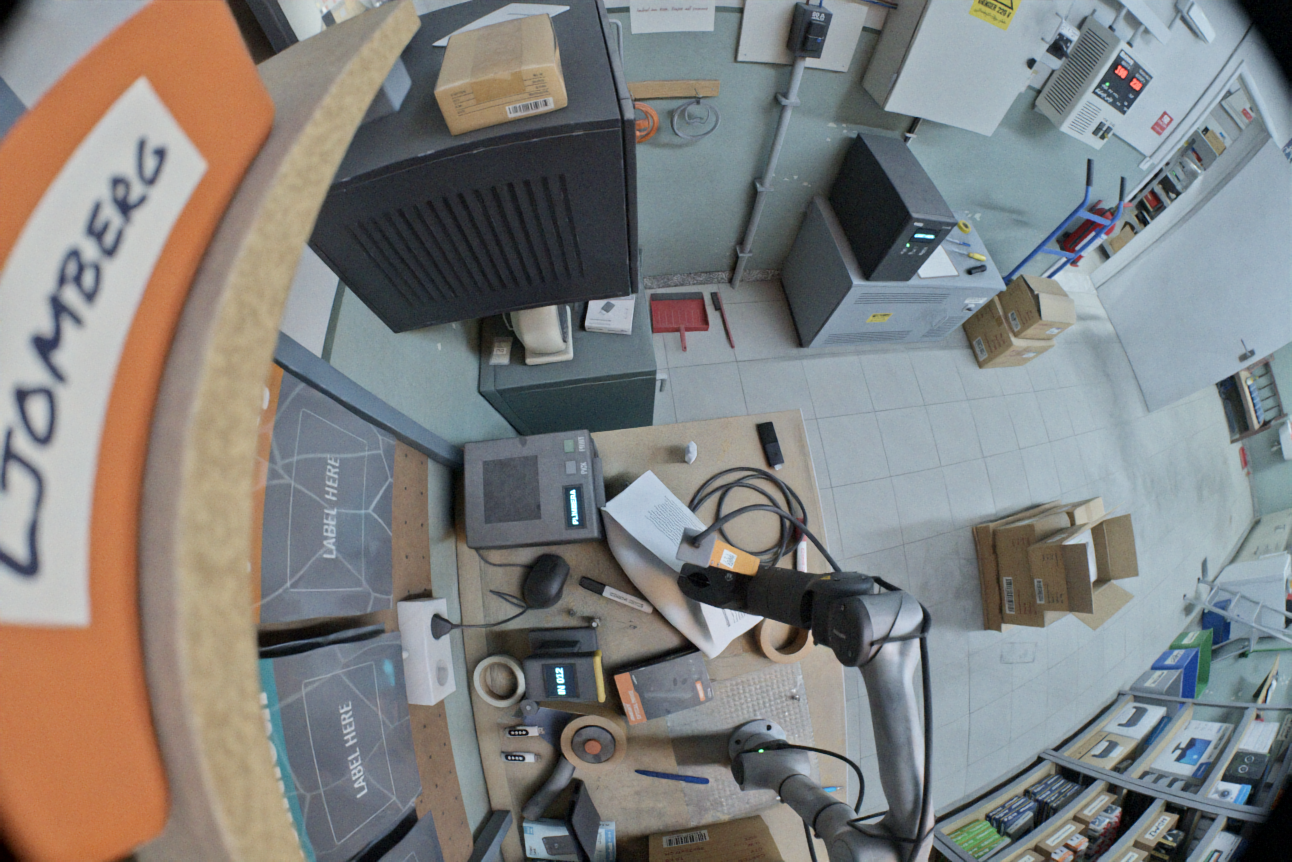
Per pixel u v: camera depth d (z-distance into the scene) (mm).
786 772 442
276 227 67
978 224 1425
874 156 986
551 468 633
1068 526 1125
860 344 1687
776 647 668
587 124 319
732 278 1849
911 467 1601
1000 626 1265
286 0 164
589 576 719
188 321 54
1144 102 463
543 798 559
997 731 1199
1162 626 1156
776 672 655
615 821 577
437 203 379
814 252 1457
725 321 1799
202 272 58
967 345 1766
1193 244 884
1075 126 643
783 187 1319
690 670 625
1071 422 1617
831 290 1390
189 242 51
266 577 225
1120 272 1613
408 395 638
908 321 1495
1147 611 1219
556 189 392
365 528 367
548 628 694
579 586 714
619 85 337
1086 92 507
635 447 784
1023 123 841
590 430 1386
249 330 62
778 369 1749
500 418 1156
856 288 1256
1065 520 1133
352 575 331
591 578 718
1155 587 1253
